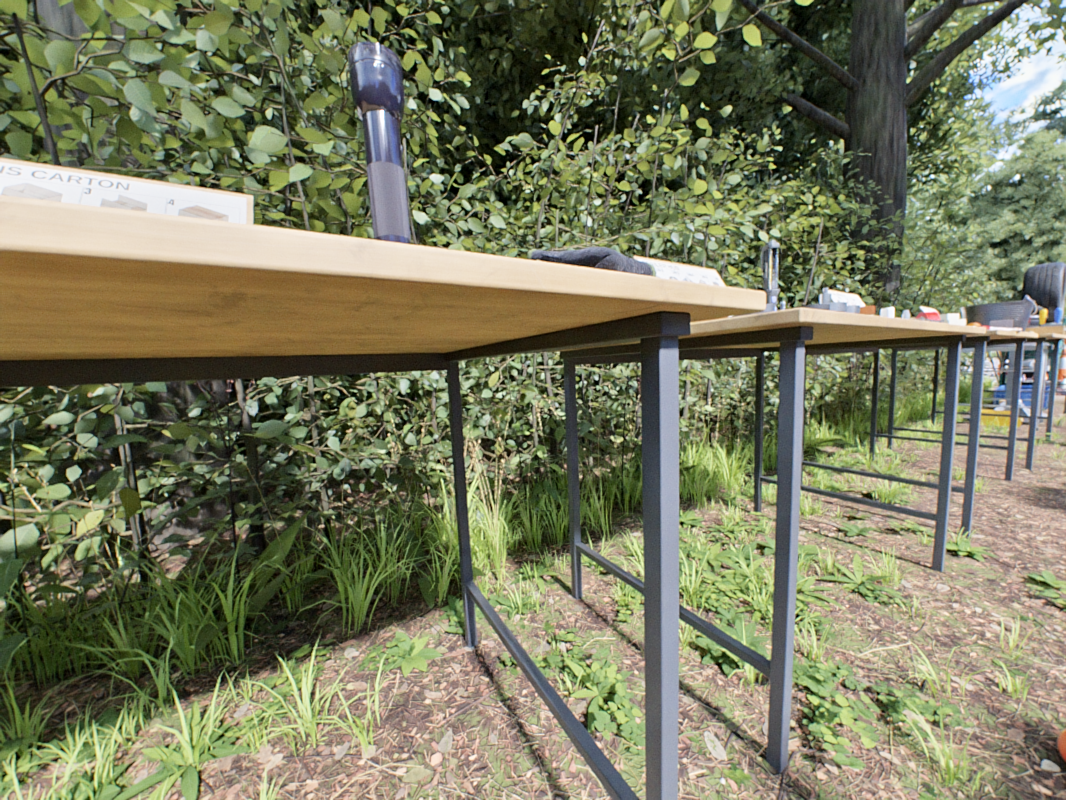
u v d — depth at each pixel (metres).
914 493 1.673
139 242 0.123
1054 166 20.004
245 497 1.903
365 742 0.661
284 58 1.221
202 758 0.622
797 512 0.563
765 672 0.611
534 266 0.206
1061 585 0.968
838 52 5.784
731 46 4.432
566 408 1.051
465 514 0.889
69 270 0.128
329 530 1.248
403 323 0.315
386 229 0.281
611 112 4.149
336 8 3.922
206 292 0.172
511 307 0.257
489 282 0.193
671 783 0.368
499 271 0.195
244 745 0.665
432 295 0.205
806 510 1.556
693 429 2.101
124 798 0.562
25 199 0.109
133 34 0.906
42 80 0.918
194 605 0.942
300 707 0.721
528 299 0.230
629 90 3.713
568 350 1.004
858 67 4.022
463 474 0.881
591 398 2.379
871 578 1.075
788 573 0.565
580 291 0.224
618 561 1.248
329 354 0.711
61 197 0.525
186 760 0.634
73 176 0.547
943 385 4.707
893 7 3.817
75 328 0.257
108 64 0.889
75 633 0.812
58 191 0.527
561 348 0.463
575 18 3.650
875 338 1.084
